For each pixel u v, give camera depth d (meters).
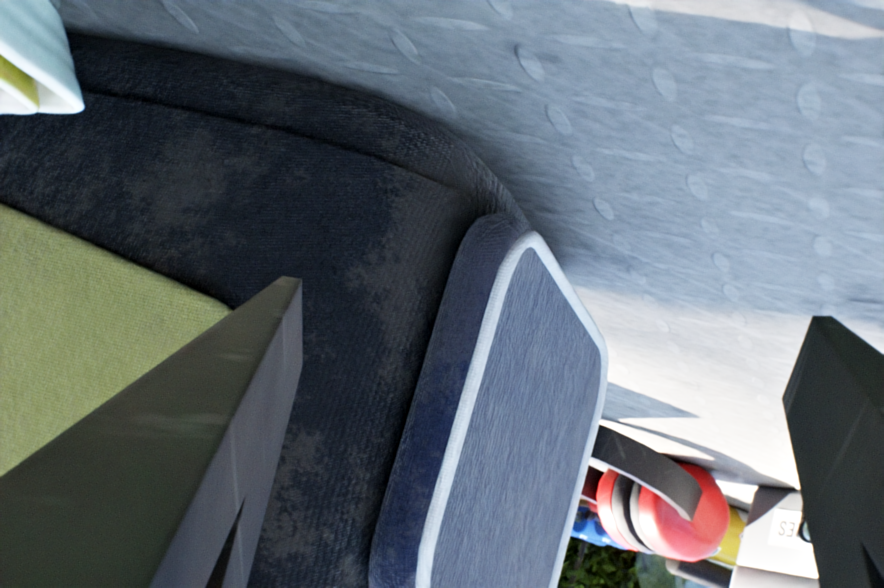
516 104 0.489
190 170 0.493
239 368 0.091
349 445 0.472
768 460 1.054
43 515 0.075
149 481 0.079
